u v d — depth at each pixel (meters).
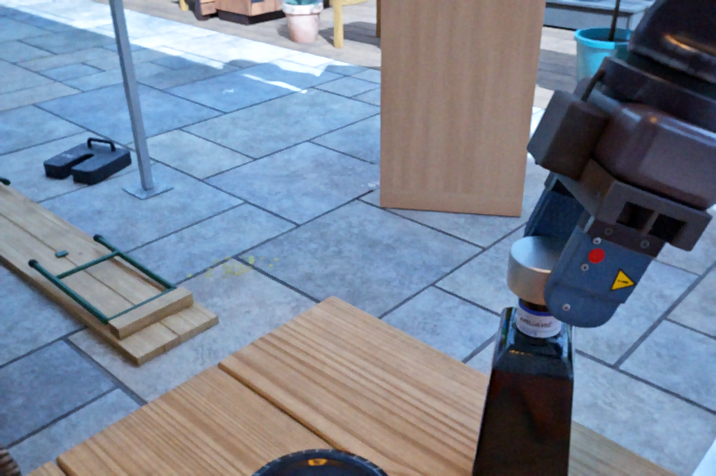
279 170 2.843
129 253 2.275
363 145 3.069
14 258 2.203
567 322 0.371
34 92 3.792
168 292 1.980
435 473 0.485
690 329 1.887
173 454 0.504
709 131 0.321
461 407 0.542
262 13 5.202
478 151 2.364
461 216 2.467
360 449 0.505
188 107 3.553
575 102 0.342
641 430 1.561
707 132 0.320
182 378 1.734
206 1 5.239
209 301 2.026
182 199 2.619
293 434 0.519
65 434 1.576
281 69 4.135
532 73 2.211
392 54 2.263
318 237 2.349
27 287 2.106
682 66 0.327
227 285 2.099
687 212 0.331
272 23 5.210
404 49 2.248
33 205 2.529
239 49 4.557
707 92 0.332
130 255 2.264
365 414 0.536
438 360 0.591
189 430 0.525
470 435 0.516
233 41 4.747
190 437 0.519
